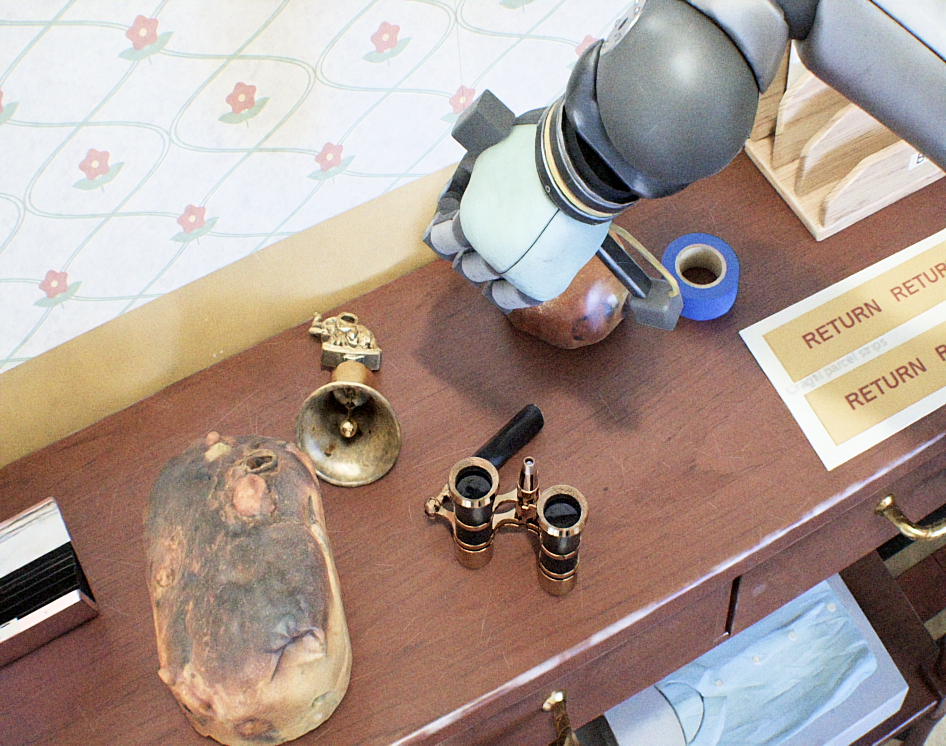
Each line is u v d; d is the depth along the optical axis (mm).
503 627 784
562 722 830
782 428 856
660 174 537
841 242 953
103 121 764
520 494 792
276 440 789
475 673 767
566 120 586
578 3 892
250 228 880
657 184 577
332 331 911
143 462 877
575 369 899
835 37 500
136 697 770
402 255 971
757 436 854
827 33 501
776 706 1334
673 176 536
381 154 895
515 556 813
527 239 614
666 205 988
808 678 1350
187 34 756
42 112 737
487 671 767
